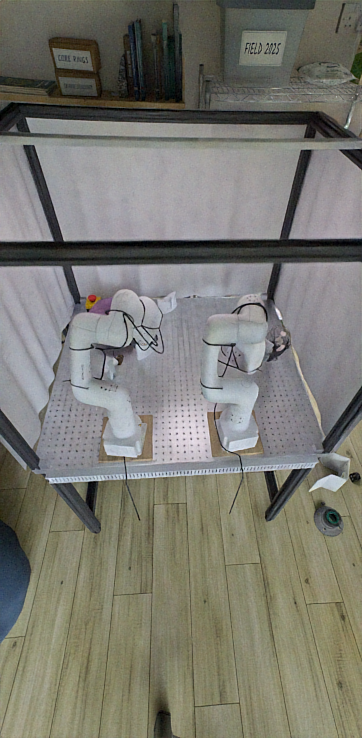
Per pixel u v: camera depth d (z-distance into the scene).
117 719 1.322
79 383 0.924
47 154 1.186
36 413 1.189
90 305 1.558
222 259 0.525
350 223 0.987
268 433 1.189
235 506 1.873
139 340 1.097
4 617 1.378
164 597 1.578
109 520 1.802
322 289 1.196
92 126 1.129
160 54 1.652
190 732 1.306
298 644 1.481
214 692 1.375
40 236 1.246
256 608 1.560
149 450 1.117
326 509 1.857
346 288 1.014
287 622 1.530
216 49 1.685
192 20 1.611
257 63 1.477
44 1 1.554
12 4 1.559
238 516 1.837
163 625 1.508
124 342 0.858
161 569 1.654
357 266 0.952
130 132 1.146
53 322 1.370
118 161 1.215
